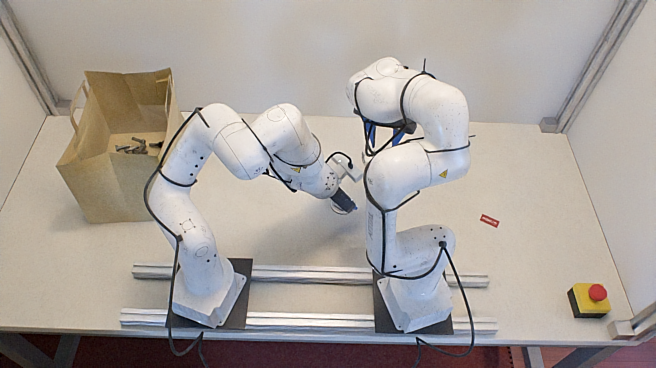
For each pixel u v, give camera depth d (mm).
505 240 1295
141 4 1231
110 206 1214
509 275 1233
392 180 773
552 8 1228
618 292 1216
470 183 1405
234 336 1129
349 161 1128
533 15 1245
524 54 1344
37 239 1238
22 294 1148
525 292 1206
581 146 1447
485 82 1425
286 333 1121
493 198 1376
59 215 1284
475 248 1276
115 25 1281
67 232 1254
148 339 1821
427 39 1309
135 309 1107
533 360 1620
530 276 1233
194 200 1330
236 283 1128
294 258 1237
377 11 1243
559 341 1140
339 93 1466
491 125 1549
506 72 1395
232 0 1221
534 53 1340
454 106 759
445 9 1235
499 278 1227
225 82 1435
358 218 1317
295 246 1258
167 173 936
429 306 1055
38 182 1344
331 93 1466
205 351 1805
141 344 1809
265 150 842
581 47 1322
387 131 1514
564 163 1466
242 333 1116
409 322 1044
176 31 1295
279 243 1261
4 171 1297
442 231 925
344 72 1402
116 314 1130
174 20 1268
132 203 1220
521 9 1232
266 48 1337
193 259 928
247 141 842
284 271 1186
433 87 779
